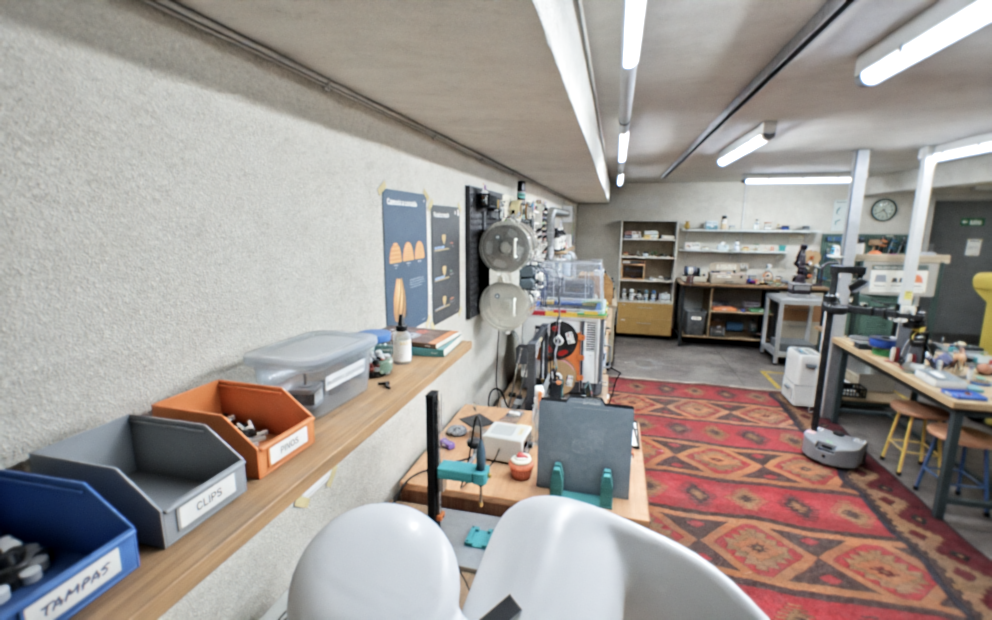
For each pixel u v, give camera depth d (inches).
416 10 25.89
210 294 28.39
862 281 126.12
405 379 35.49
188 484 20.98
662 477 123.45
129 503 17.06
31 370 19.78
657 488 118.28
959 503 104.98
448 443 61.12
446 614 7.66
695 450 138.09
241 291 30.74
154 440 21.54
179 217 26.11
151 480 21.28
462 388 78.48
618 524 9.40
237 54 29.45
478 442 47.56
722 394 183.60
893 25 55.24
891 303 144.29
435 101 45.18
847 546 97.42
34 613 13.04
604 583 8.49
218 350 29.18
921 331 117.60
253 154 31.15
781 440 145.02
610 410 49.35
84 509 16.17
